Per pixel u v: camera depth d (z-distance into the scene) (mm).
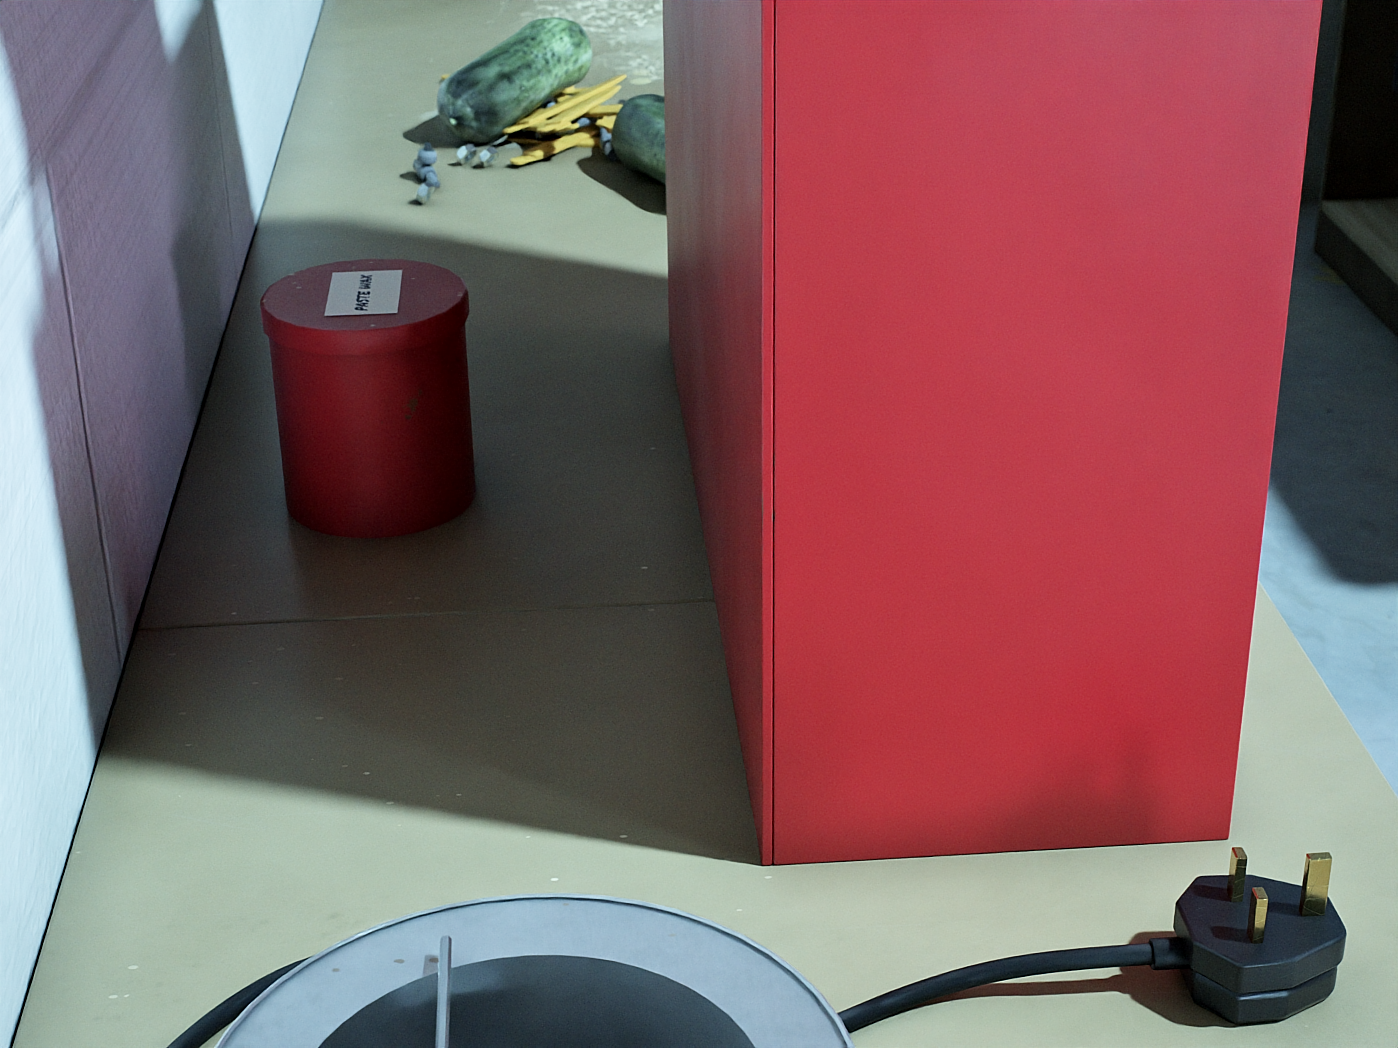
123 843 817
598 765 860
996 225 698
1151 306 714
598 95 1603
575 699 903
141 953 758
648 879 793
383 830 822
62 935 768
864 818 793
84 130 906
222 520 1052
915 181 689
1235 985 707
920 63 673
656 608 971
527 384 1194
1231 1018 716
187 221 1159
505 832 820
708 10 859
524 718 891
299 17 1766
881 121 680
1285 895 735
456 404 1033
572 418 1153
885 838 798
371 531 1032
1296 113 689
